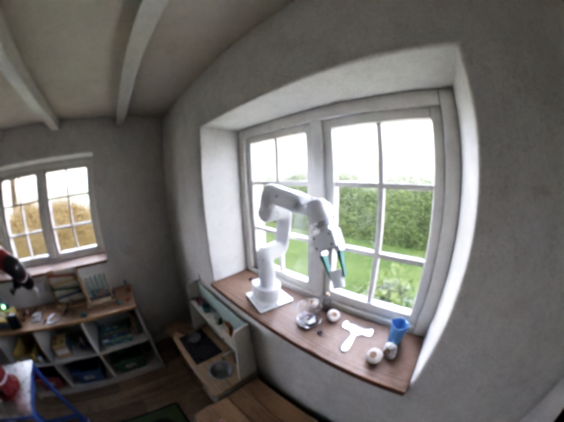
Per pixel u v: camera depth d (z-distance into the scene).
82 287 0.944
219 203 1.109
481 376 0.171
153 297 1.565
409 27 0.249
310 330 0.687
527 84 0.100
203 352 1.026
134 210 1.440
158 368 1.205
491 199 0.217
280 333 0.685
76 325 0.955
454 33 0.182
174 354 1.423
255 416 0.605
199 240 1.159
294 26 0.457
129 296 1.206
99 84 0.692
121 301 1.122
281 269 1.085
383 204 0.649
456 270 0.342
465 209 0.345
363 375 0.429
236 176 1.175
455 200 0.437
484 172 0.223
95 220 1.328
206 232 1.068
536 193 0.135
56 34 0.221
